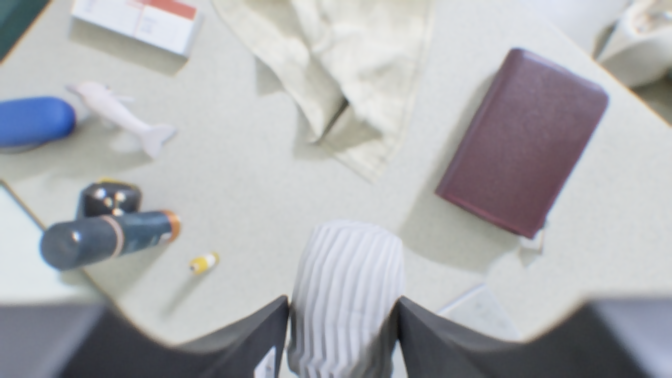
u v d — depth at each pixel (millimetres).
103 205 359
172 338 425
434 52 382
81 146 438
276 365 120
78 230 277
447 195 345
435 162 383
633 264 358
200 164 418
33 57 446
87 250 279
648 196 356
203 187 418
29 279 392
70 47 439
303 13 382
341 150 395
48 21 442
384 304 128
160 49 423
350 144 393
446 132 381
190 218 420
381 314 127
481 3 375
